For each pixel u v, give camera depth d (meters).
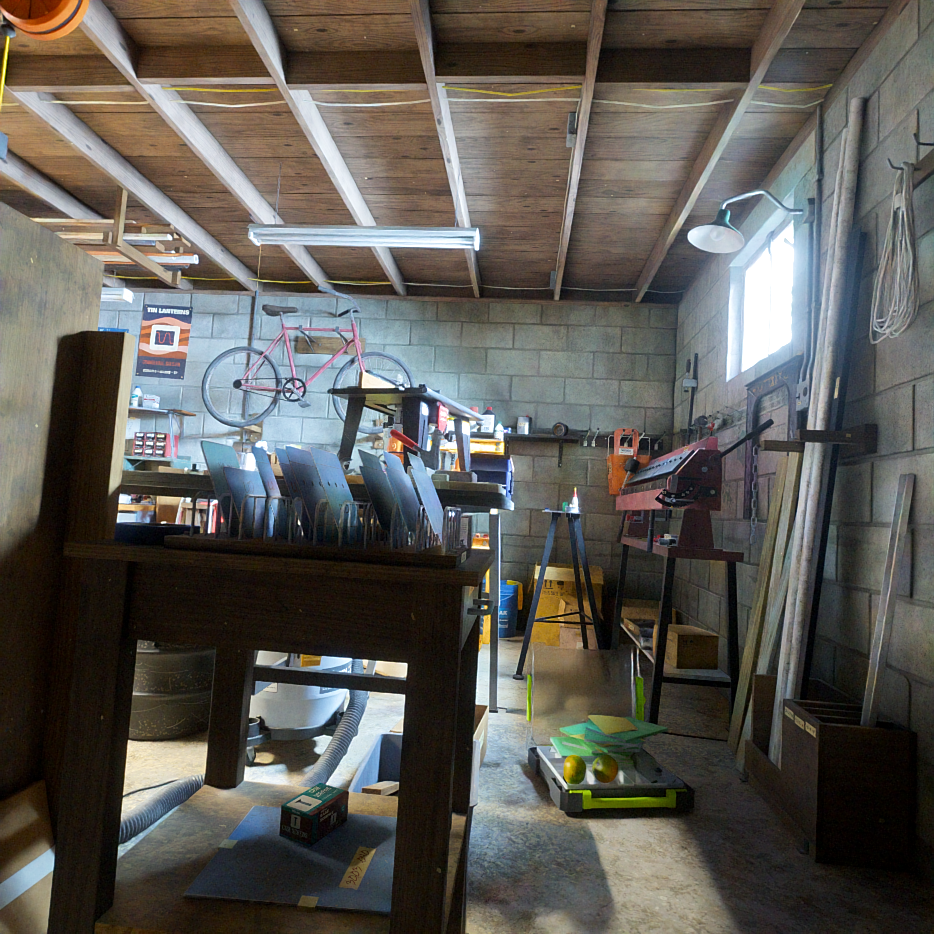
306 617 0.794
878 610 1.705
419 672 0.765
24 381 1.133
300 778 1.921
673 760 2.253
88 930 0.780
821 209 2.339
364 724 2.425
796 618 1.976
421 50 2.215
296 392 4.396
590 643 3.784
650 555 4.505
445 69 2.345
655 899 1.417
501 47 2.330
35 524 1.177
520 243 4.077
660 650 2.636
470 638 1.145
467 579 0.756
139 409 4.719
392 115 2.815
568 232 3.574
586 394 4.632
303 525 0.887
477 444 4.097
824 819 1.620
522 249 4.168
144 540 0.845
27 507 1.156
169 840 0.977
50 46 2.502
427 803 0.753
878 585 1.832
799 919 1.375
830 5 2.077
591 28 2.105
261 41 2.219
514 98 2.648
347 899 0.850
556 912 1.349
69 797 0.795
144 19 2.328
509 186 3.371
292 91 2.514
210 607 0.807
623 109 2.675
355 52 2.426
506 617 4.260
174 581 0.814
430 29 2.210
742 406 3.094
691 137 2.840
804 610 1.961
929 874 1.539
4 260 1.076
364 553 0.783
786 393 2.533
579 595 3.655
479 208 3.638
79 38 2.447
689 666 2.699
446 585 0.770
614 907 1.379
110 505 1.257
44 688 1.222
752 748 2.080
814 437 1.895
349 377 4.809
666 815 1.827
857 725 1.698
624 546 3.831
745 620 2.889
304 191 3.564
